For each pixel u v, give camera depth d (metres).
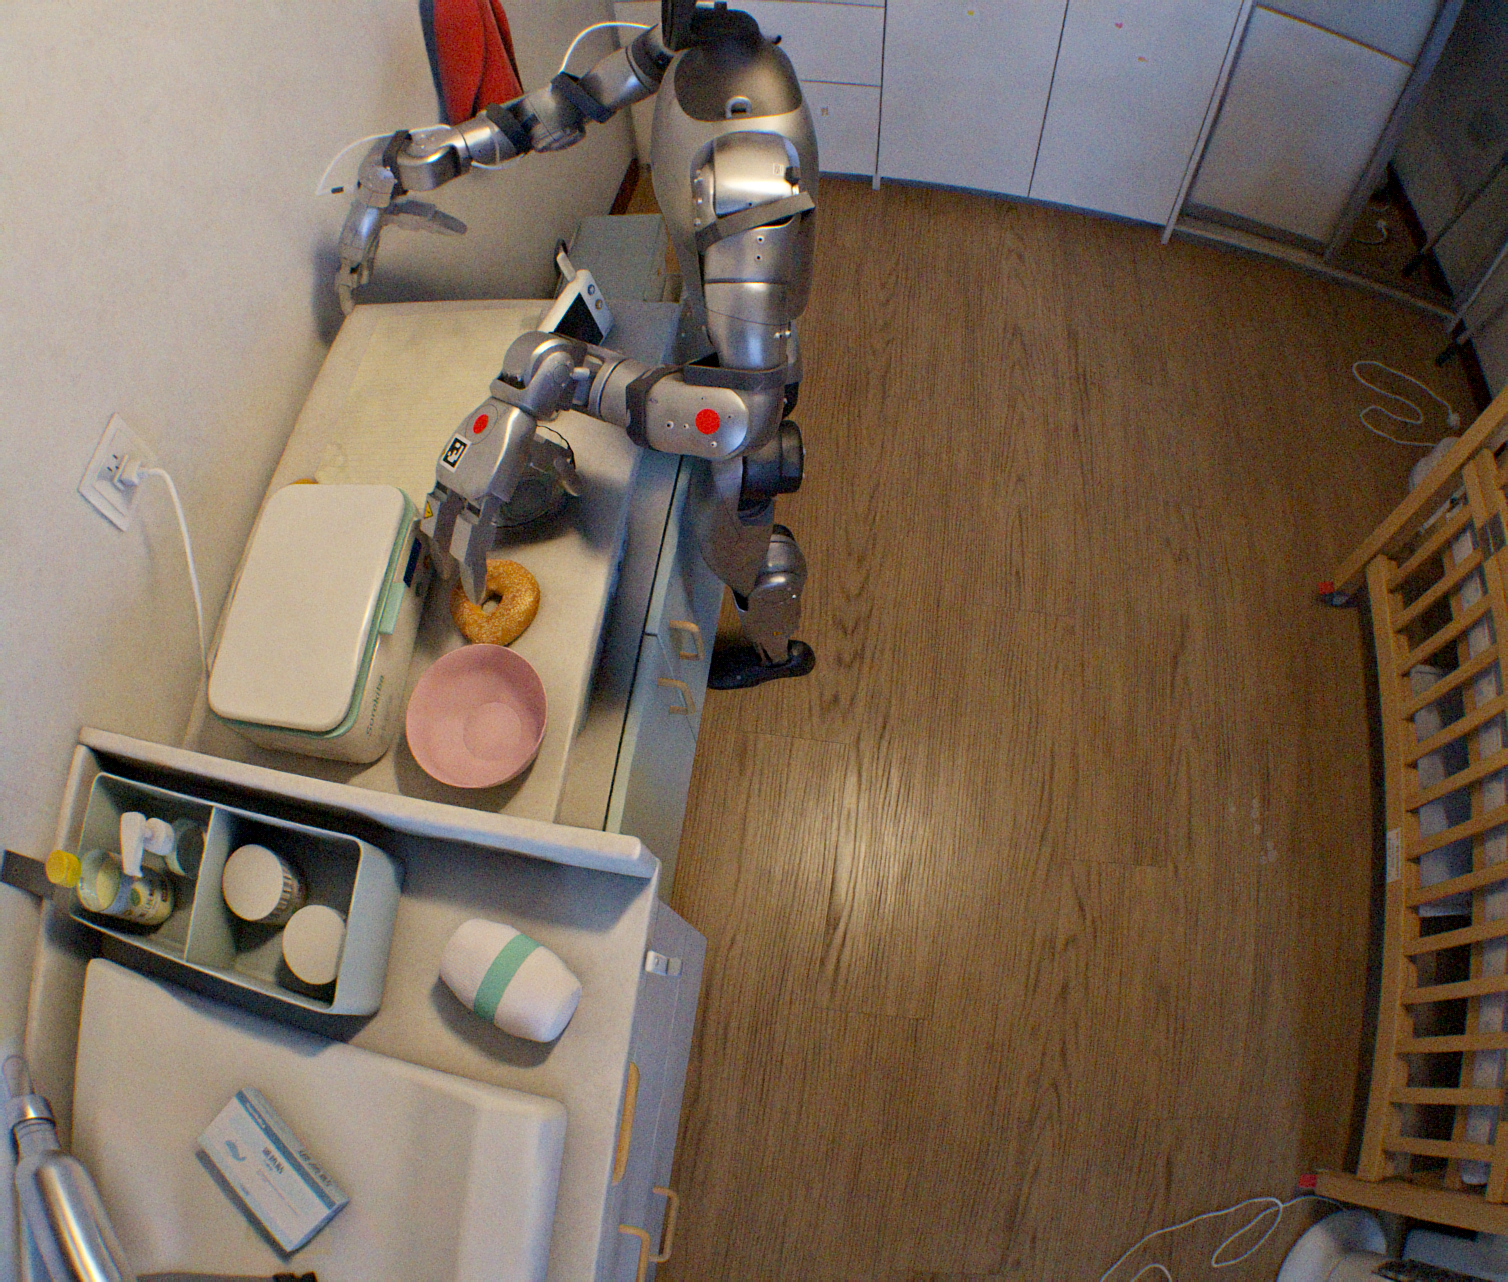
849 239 2.069
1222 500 1.792
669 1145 1.279
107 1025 0.590
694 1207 1.374
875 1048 1.462
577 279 0.902
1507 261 1.638
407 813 0.636
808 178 0.705
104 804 0.666
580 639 0.856
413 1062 0.652
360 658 0.751
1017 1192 1.359
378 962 0.658
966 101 1.786
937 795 1.606
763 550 1.225
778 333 0.690
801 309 0.909
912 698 1.668
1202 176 1.865
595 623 0.863
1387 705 1.389
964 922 1.528
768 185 0.641
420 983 0.675
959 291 2.000
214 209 0.732
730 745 1.650
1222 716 1.631
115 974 0.608
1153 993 1.465
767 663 1.642
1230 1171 1.336
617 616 1.160
